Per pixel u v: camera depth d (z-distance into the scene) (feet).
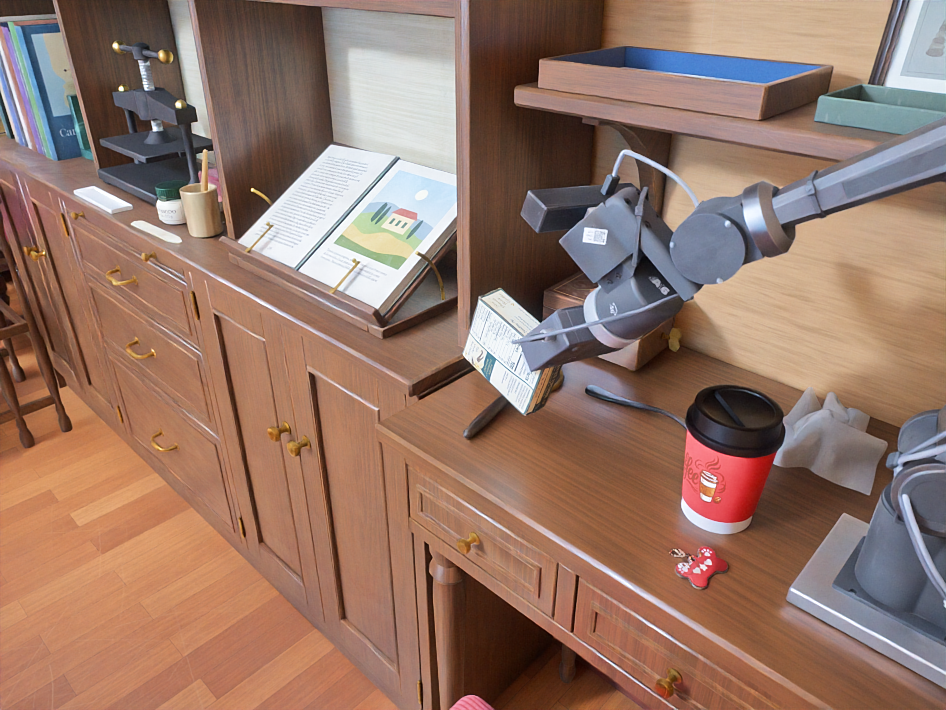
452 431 2.684
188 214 4.201
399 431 2.684
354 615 4.236
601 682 4.615
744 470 2.067
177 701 4.493
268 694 4.537
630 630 2.171
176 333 4.625
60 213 5.364
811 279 2.796
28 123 5.969
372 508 3.583
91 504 6.079
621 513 2.297
